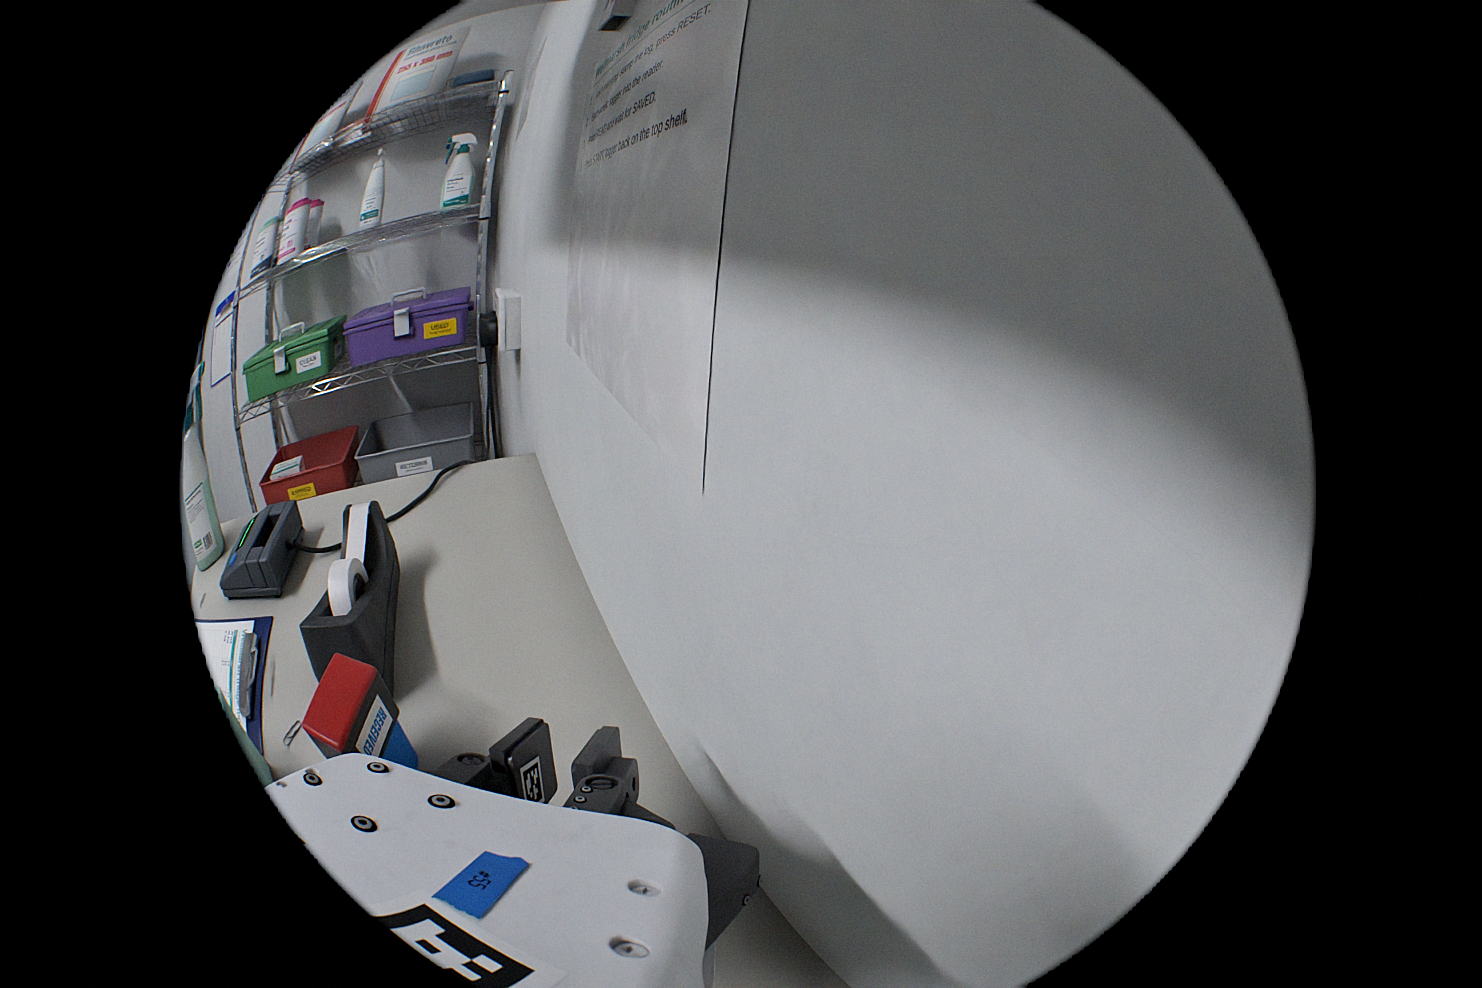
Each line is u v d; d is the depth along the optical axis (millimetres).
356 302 1104
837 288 89
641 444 201
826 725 116
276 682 205
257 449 1033
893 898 97
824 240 89
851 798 111
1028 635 64
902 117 63
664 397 170
